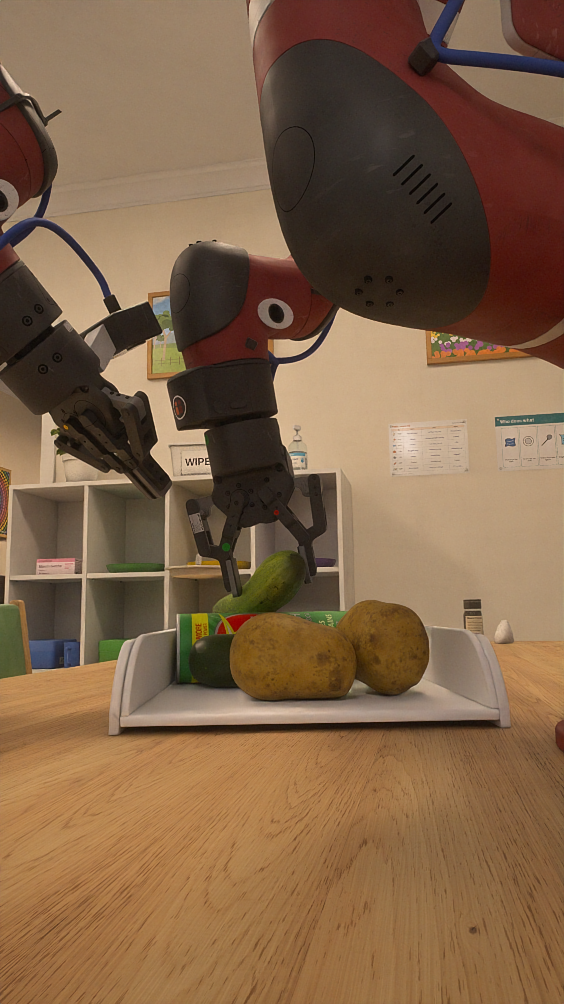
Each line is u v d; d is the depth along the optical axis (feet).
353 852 0.791
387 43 1.262
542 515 8.795
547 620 8.607
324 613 2.363
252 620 1.843
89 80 8.433
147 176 10.258
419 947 0.566
